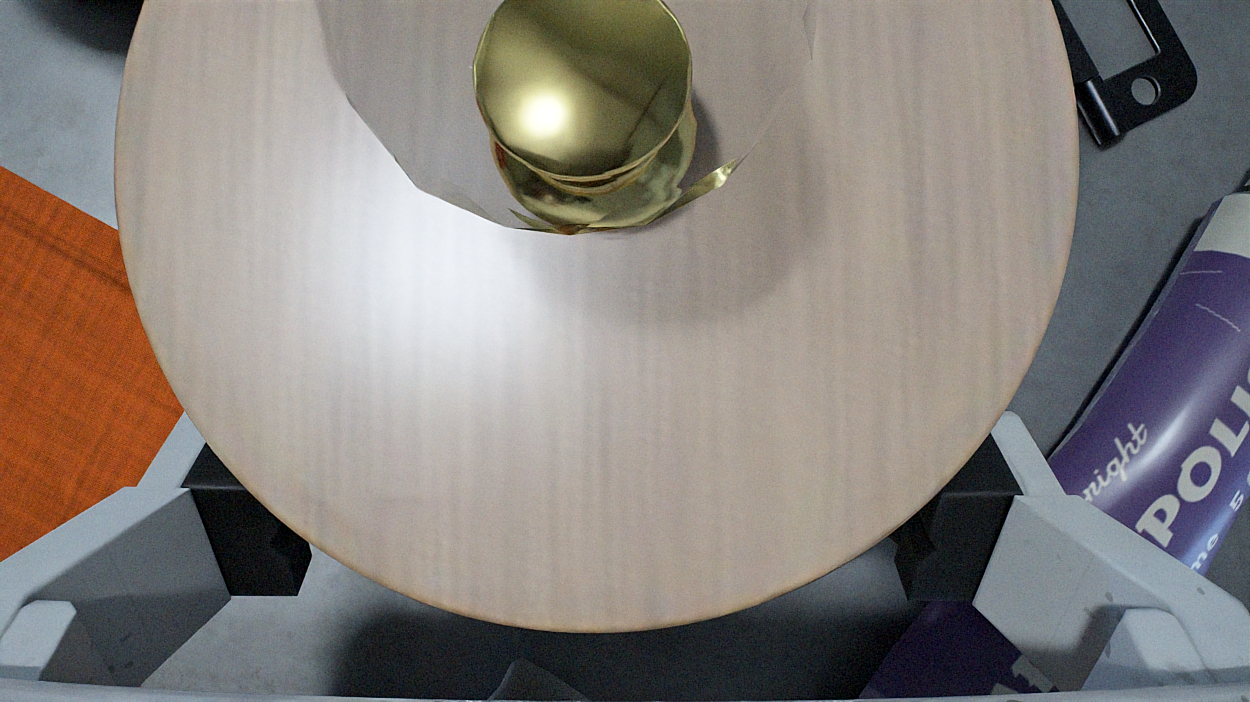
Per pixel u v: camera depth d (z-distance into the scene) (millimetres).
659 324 84
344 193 85
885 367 83
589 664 201
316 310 84
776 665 201
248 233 85
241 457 83
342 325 84
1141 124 206
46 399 205
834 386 83
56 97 210
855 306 84
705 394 83
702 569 83
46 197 207
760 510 83
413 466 83
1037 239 84
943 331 83
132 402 204
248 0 86
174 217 85
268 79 85
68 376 205
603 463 83
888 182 84
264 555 97
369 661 202
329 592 203
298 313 84
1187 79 205
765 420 83
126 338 205
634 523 83
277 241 84
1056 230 84
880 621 201
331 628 202
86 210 208
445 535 83
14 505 204
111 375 205
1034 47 85
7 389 205
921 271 84
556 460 83
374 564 83
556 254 84
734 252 84
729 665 201
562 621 82
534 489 83
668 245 84
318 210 85
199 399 84
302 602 203
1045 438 203
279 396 84
